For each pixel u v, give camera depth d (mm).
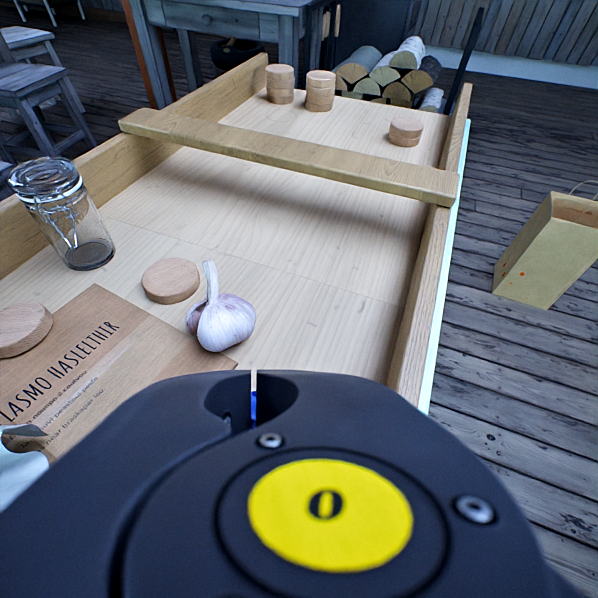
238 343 284
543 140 2350
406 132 513
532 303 1339
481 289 1401
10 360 263
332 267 348
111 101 2582
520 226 1692
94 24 4129
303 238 377
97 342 276
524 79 3216
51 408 240
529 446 990
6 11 4453
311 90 586
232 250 360
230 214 402
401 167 350
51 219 278
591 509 890
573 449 989
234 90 589
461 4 2980
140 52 1799
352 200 428
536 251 1182
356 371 270
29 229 334
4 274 325
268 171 469
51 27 3973
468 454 50
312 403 70
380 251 366
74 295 313
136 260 346
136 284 324
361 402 71
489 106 2736
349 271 345
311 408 67
